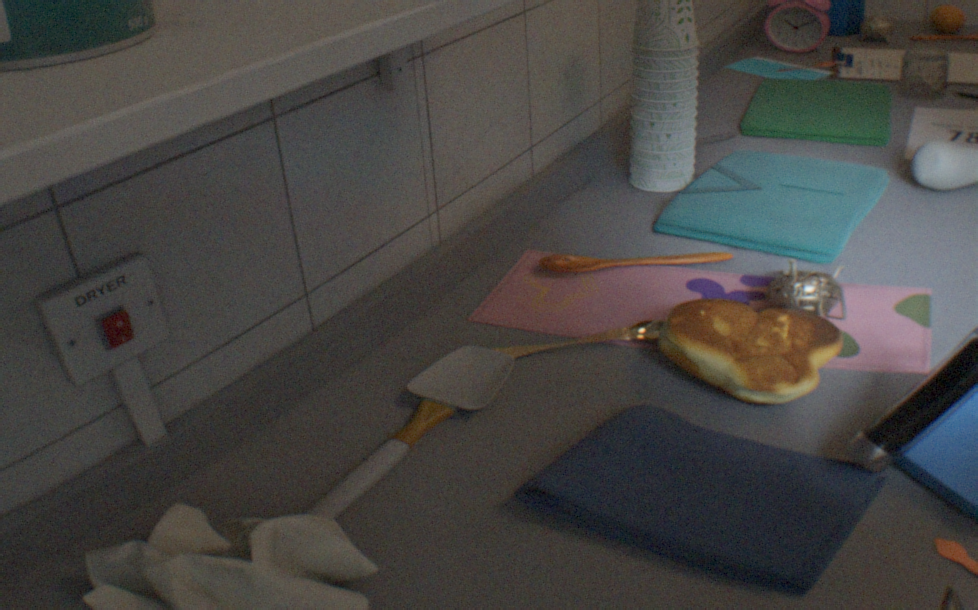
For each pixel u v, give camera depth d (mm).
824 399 632
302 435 661
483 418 671
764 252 905
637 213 1037
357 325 764
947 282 779
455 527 536
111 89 288
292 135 704
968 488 467
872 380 645
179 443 596
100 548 509
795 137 1214
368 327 778
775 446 570
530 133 1043
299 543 466
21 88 296
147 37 357
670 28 1021
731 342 671
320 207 742
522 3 989
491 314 835
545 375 726
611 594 444
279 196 699
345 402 707
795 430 598
